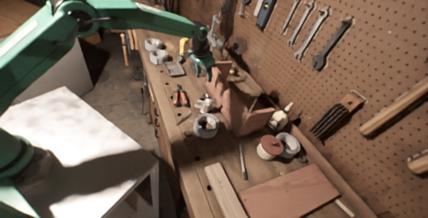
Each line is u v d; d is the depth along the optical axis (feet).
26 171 1.526
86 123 2.156
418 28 1.543
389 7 1.688
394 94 1.758
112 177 1.783
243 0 3.405
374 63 1.862
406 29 1.611
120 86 6.904
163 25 1.489
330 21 2.181
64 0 1.006
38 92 4.761
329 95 2.336
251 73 3.810
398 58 1.691
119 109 6.085
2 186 1.301
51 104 2.241
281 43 2.895
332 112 2.143
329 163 2.419
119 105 6.211
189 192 1.893
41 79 4.698
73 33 1.089
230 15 4.033
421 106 1.604
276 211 1.889
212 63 2.156
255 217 1.801
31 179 1.504
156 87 2.991
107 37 9.351
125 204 3.235
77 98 2.399
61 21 1.026
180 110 2.729
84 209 1.545
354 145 2.159
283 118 2.658
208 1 4.841
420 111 1.614
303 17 2.431
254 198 1.939
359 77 2.003
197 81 3.368
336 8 2.098
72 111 2.235
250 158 2.374
